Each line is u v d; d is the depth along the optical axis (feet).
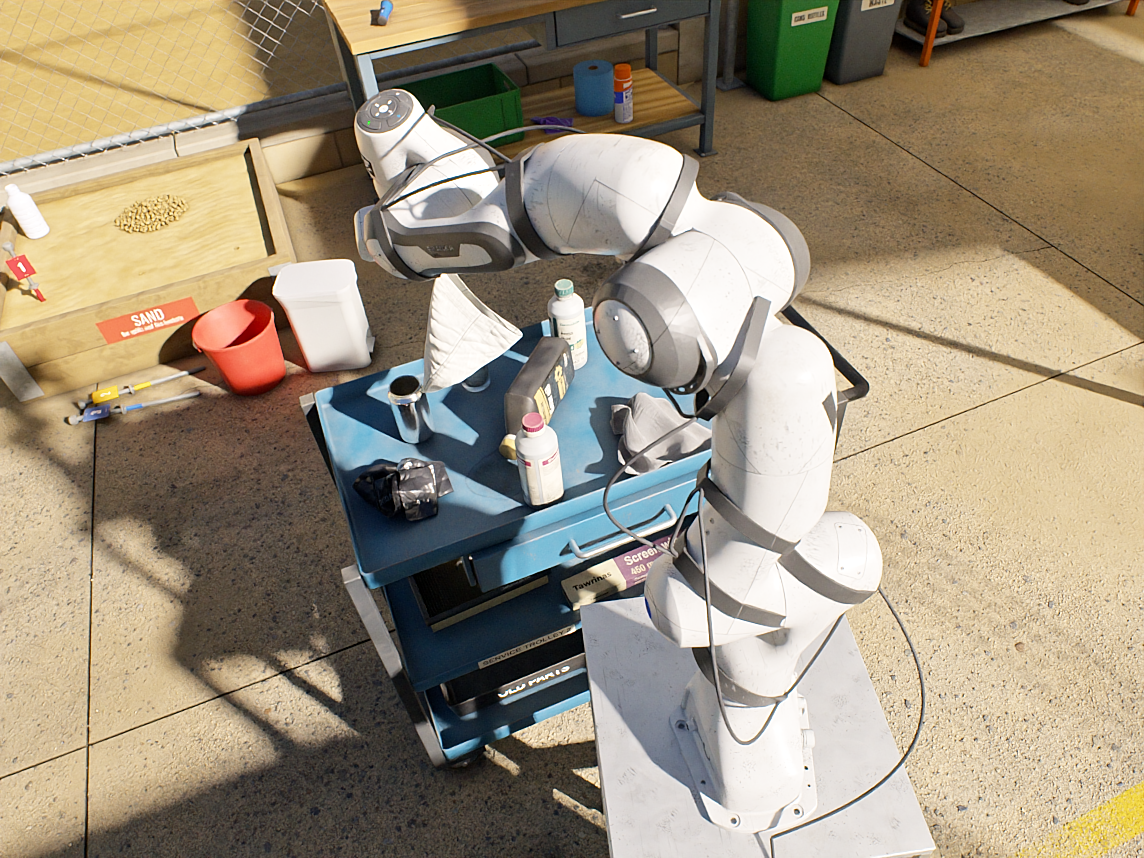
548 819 5.948
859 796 3.095
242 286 9.758
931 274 10.253
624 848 3.211
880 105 13.640
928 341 9.364
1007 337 9.323
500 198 2.536
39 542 8.131
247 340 9.758
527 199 2.465
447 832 5.929
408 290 10.761
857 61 14.055
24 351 9.225
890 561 7.311
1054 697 6.321
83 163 11.960
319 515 8.141
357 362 9.622
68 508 8.431
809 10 12.977
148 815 6.146
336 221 12.139
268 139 12.531
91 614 7.517
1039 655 6.576
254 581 7.625
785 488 2.291
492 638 5.211
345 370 9.696
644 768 3.429
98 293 9.733
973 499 7.733
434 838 5.905
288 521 8.113
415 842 5.894
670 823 3.266
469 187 3.008
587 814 5.955
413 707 5.070
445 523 4.406
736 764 3.164
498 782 6.163
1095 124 12.735
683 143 13.128
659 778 3.395
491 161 3.082
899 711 6.335
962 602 6.968
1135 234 10.583
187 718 6.691
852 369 4.985
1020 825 5.687
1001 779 5.918
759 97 14.142
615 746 3.504
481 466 4.682
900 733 6.213
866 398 8.782
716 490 2.417
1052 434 8.239
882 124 13.158
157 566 7.822
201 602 7.496
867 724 3.494
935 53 15.005
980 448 8.175
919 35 14.670
